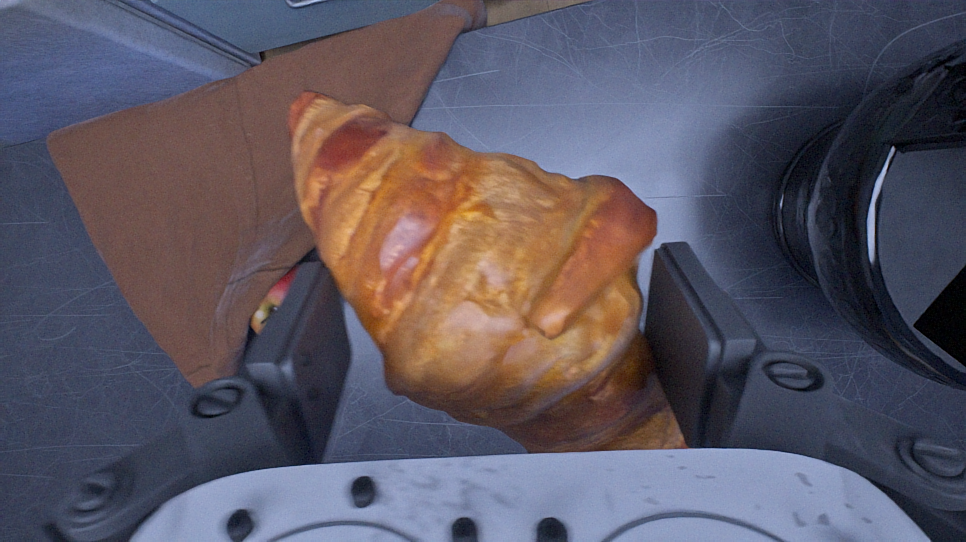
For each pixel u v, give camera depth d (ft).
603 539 0.202
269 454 0.284
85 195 1.488
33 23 1.984
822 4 1.300
